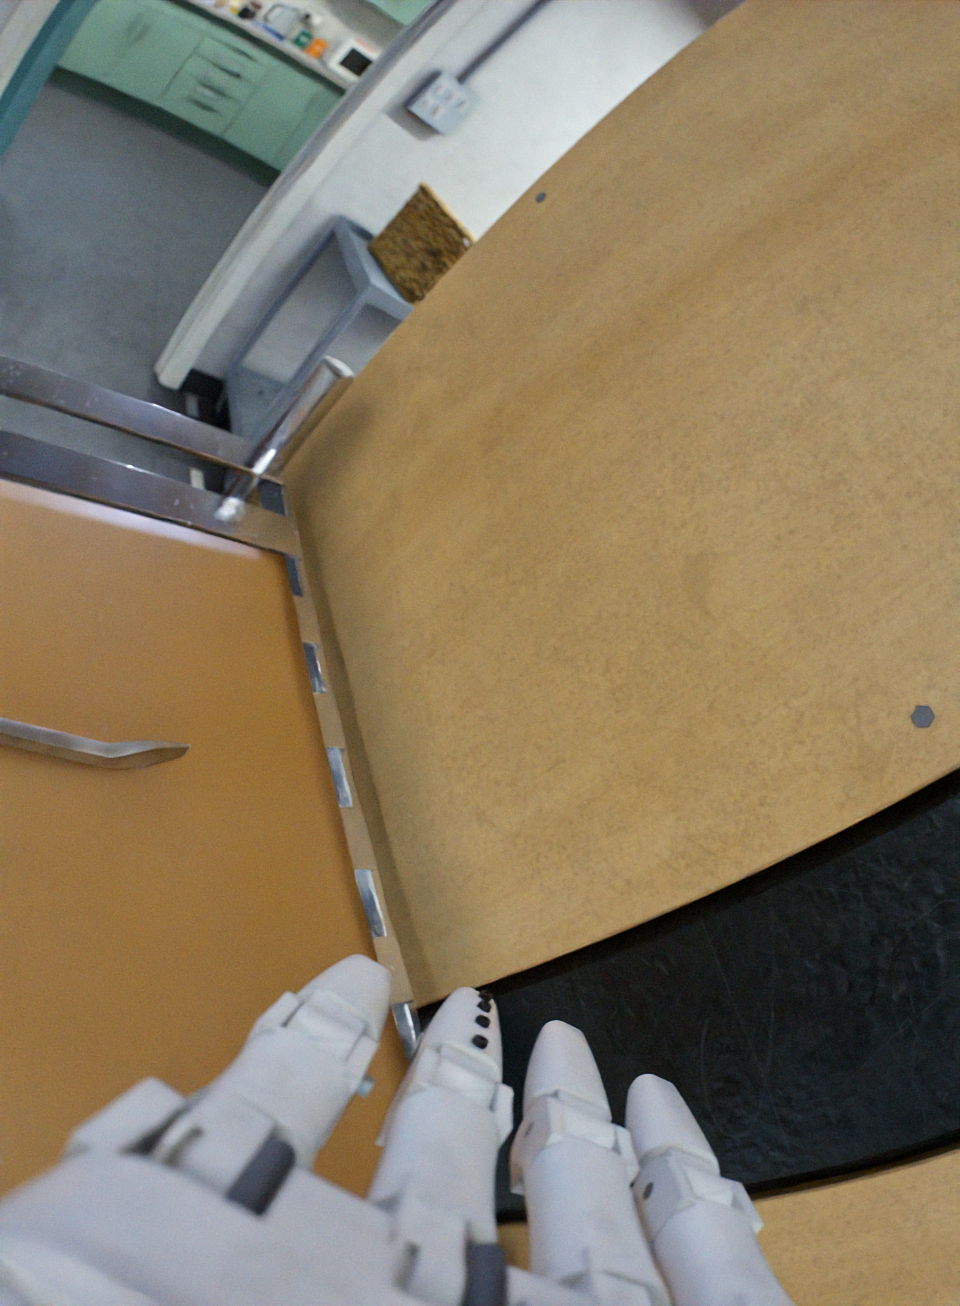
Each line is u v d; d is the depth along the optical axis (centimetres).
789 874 22.5
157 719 27.6
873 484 21.7
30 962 19.1
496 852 31.6
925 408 20.4
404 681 37.7
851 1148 18.6
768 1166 20.4
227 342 204.7
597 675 29.1
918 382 20.6
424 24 131.4
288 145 369.0
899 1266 15.9
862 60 21.4
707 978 23.7
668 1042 24.3
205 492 37.1
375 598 40.6
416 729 36.6
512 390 35.0
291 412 42.3
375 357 44.8
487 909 31.5
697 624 26.2
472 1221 5.4
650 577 27.9
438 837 34.4
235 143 355.9
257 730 31.1
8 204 196.4
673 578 27.2
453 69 145.1
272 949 25.8
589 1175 7.3
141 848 24.2
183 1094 20.1
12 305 175.0
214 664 31.3
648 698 27.3
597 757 28.6
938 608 19.8
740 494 25.4
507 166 176.7
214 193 328.1
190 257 268.0
